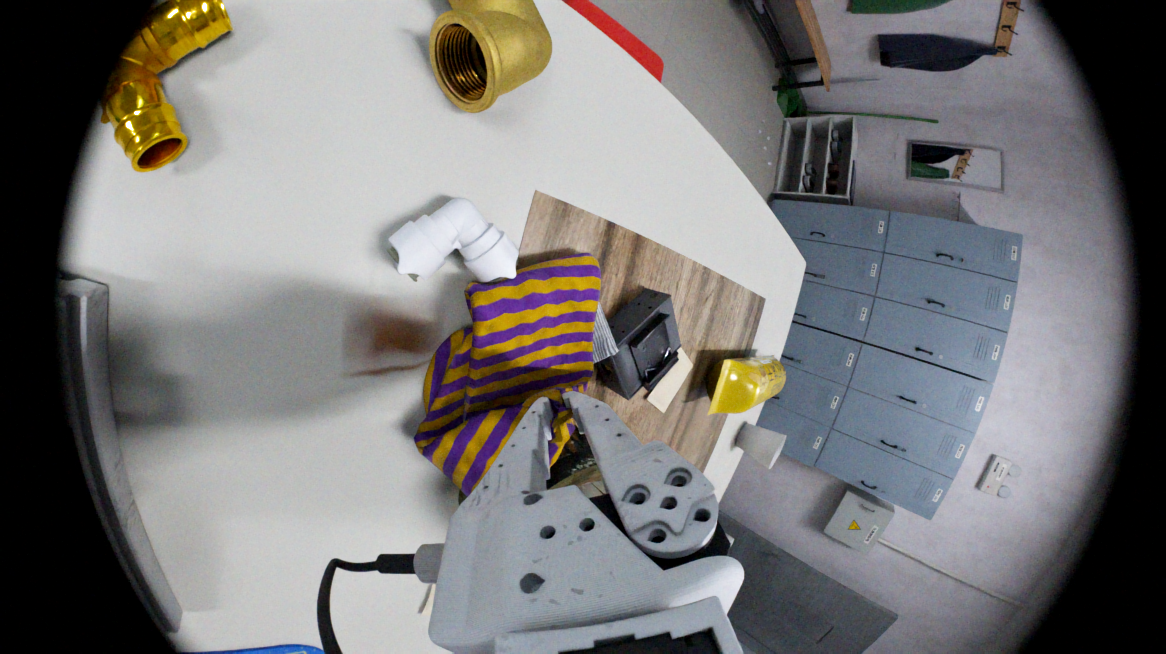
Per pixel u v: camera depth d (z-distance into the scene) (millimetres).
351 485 121
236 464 79
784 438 509
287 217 83
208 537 65
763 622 1600
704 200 256
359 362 116
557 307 151
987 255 958
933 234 1207
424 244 105
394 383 129
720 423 439
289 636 90
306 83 71
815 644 1258
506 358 138
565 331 164
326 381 107
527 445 96
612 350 182
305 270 93
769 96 1824
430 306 134
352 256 105
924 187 1467
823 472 1862
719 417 427
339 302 105
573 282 156
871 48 1228
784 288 490
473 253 123
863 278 1540
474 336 122
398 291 122
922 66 1036
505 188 142
